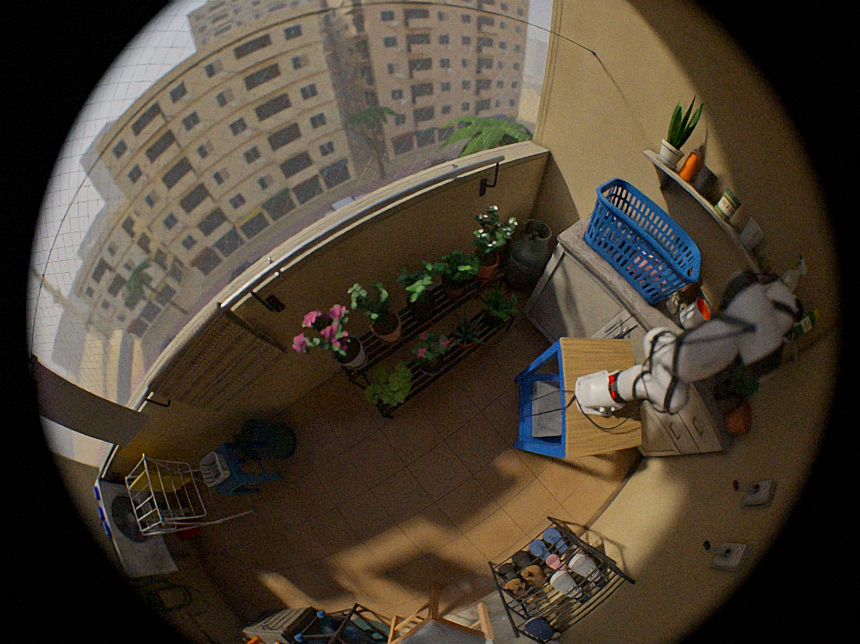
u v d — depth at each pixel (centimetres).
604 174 94.5
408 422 140.7
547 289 127.5
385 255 104.6
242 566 70.1
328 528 104.1
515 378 147.4
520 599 54.5
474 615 66.8
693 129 33.1
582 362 80.2
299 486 117.7
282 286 78.1
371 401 110.2
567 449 65.8
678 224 70.4
